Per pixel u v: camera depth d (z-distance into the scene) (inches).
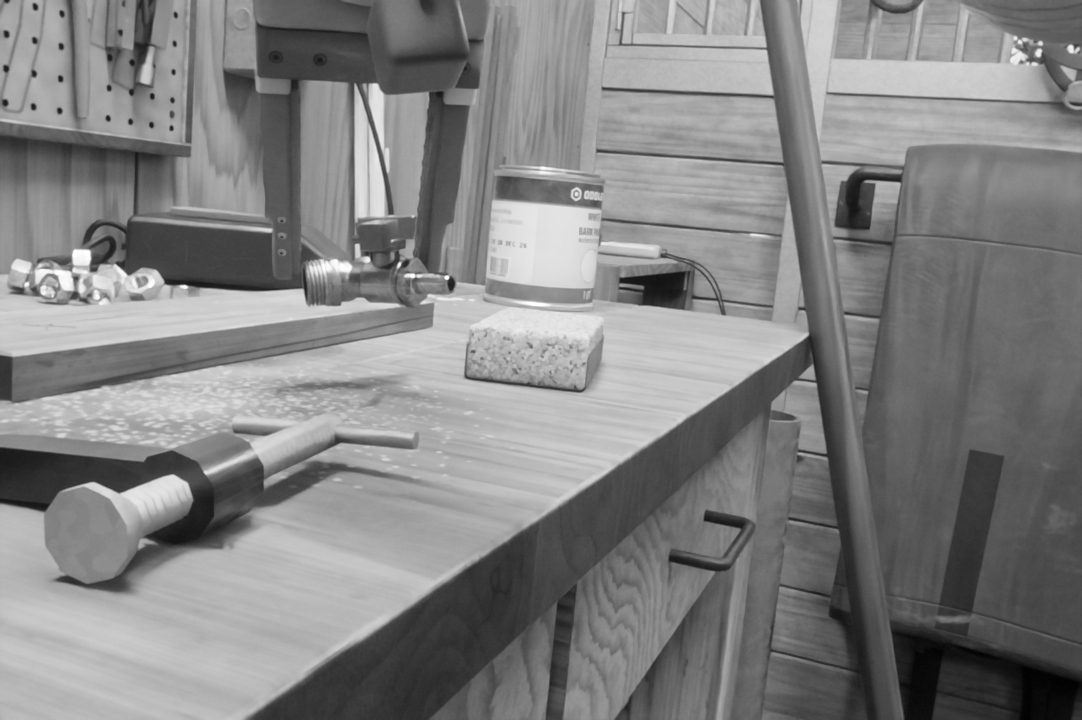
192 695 6.91
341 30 13.62
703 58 75.27
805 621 73.96
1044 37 8.13
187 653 7.51
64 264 33.14
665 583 24.60
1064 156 59.70
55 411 14.53
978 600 61.10
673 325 34.40
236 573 9.13
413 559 9.89
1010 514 59.97
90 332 17.10
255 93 41.83
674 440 17.88
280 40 13.58
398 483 12.46
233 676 7.23
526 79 67.46
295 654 7.66
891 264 61.87
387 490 12.12
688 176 76.52
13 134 30.08
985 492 60.52
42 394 15.20
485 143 46.16
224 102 40.15
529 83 68.02
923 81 66.91
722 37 74.65
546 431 16.15
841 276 70.40
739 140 74.74
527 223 35.24
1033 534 59.35
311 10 13.31
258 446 11.05
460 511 11.57
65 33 31.47
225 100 40.19
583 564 13.70
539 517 11.80
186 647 7.60
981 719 69.95
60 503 8.46
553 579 12.57
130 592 8.50
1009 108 65.32
